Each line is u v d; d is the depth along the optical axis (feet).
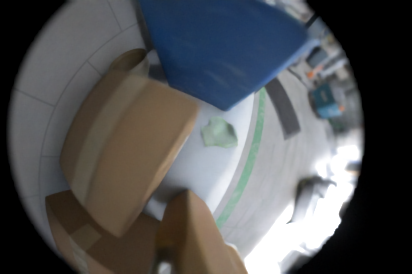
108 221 0.230
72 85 0.492
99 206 0.243
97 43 0.479
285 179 1.439
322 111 1.451
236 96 0.614
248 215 1.301
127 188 0.276
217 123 0.882
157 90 0.358
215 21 0.204
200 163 0.829
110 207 0.249
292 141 1.655
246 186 1.464
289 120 1.752
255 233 1.139
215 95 0.748
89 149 0.299
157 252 0.196
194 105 0.349
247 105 0.965
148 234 0.460
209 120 0.910
